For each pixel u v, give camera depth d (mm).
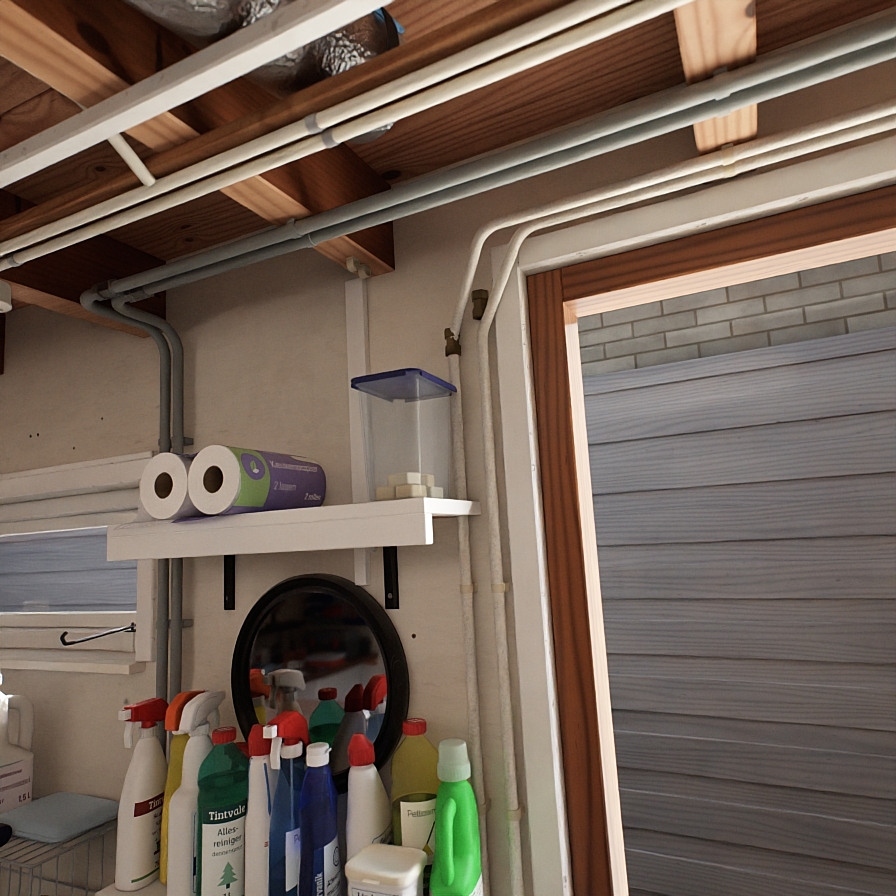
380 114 711
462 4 816
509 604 1022
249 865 987
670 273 981
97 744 1412
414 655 1089
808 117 900
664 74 960
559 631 1002
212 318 1389
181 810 1043
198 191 836
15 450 1659
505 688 981
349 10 583
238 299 1360
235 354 1348
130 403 1481
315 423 1235
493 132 1070
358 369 1182
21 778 1376
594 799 954
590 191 933
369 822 961
